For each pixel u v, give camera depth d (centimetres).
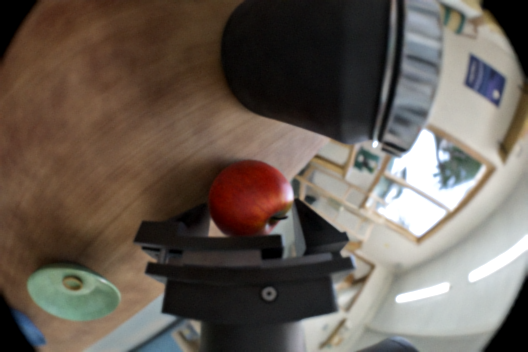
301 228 10.5
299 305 5.2
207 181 13.1
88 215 6.5
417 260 165.1
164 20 5.1
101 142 6.0
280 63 6.0
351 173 196.0
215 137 11.7
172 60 6.9
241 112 12.4
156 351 136.2
